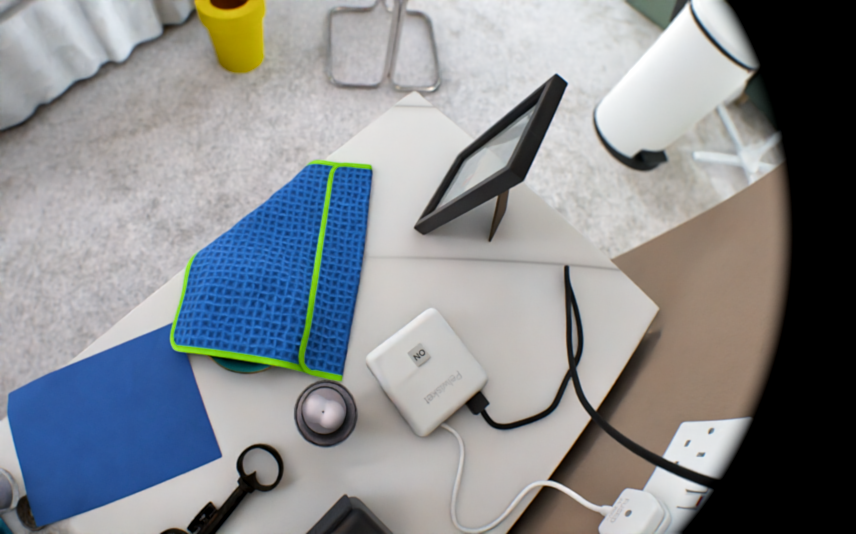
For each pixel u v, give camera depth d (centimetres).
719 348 34.2
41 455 35.7
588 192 136.8
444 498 37.2
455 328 43.7
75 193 124.0
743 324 33.1
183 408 38.8
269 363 38.5
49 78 126.4
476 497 37.3
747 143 154.9
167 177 128.2
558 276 46.8
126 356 40.2
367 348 42.3
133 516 34.6
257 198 127.4
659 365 41.4
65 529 33.4
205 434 38.0
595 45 167.3
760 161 146.7
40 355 104.7
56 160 128.1
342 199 48.1
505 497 37.4
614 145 142.7
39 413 37.2
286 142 136.1
